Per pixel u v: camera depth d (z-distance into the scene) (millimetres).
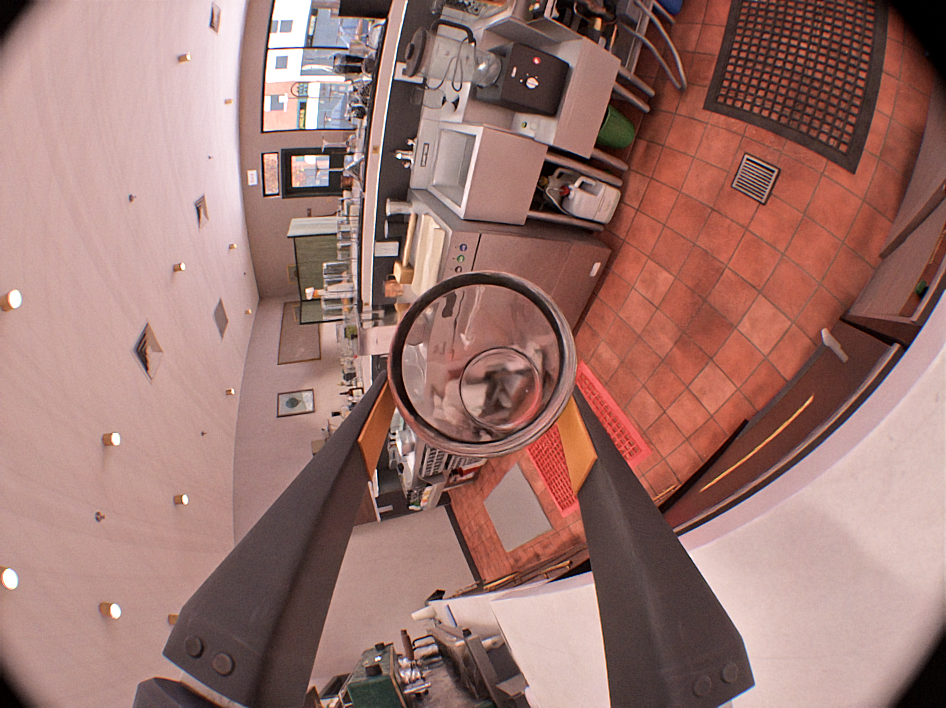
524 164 865
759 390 687
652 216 992
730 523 89
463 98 802
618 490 66
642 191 1002
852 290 351
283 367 5088
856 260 320
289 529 52
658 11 522
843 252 355
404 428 2200
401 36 717
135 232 1502
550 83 614
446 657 831
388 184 1178
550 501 1864
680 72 571
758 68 359
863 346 127
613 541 59
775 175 493
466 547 3518
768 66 322
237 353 4527
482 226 941
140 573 979
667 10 486
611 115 840
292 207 5344
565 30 480
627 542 53
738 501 192
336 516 64
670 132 791
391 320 1124
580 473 86
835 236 368
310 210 5554
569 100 638
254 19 2254
